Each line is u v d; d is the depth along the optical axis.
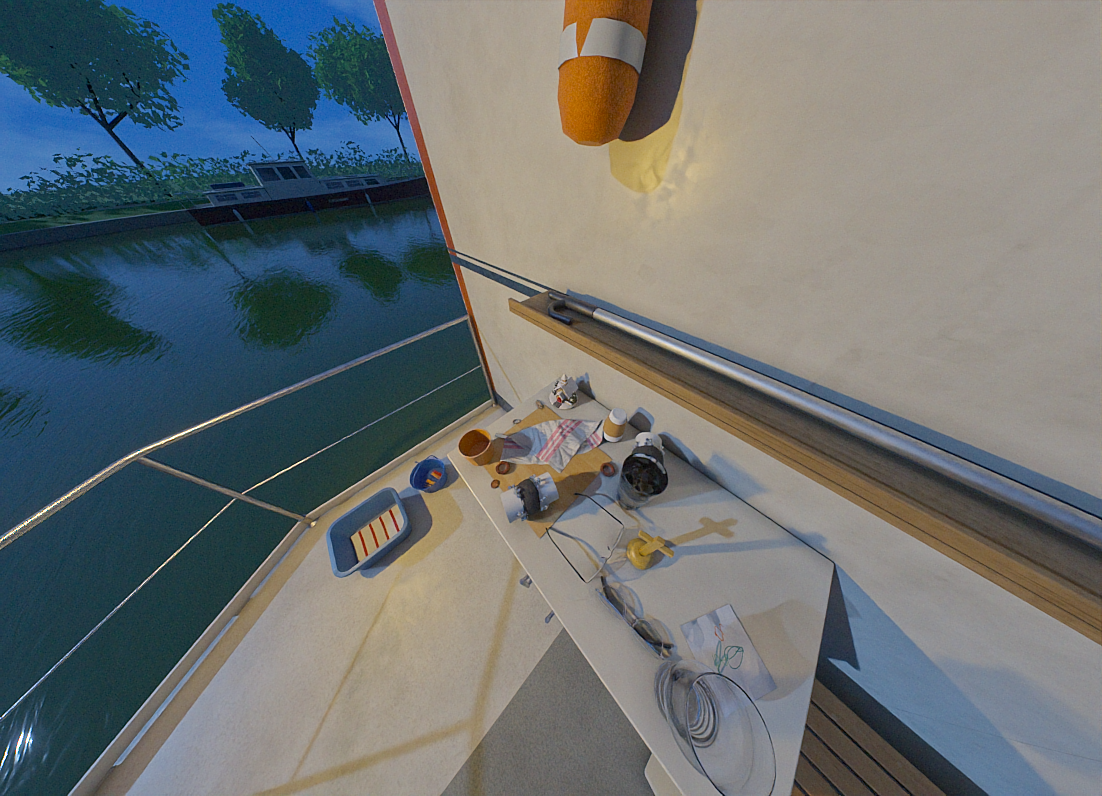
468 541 1.127
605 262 0.496
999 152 0.176
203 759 0.701
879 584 0.411
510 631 0.903
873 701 0.554
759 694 0.342
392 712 0.769
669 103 0.303
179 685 0.813
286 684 0.816
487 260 0.837
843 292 0.277
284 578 1.039
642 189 0.377
